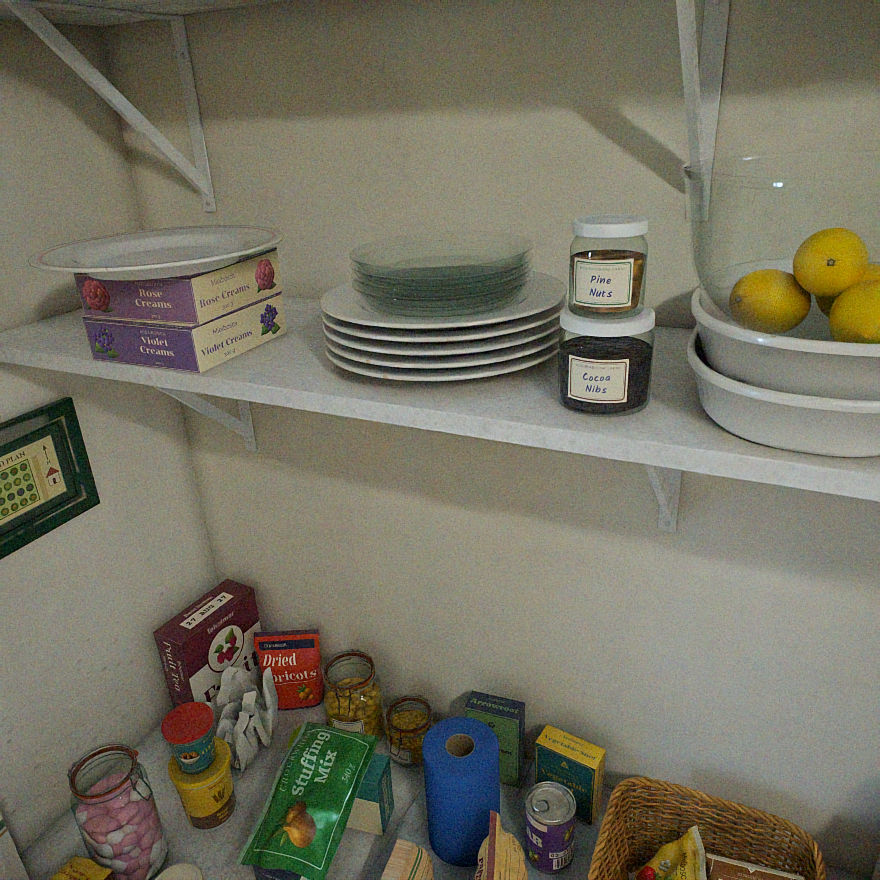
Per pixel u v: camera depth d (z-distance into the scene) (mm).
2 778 1151
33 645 1166
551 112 867
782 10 730
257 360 860
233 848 1190
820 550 930
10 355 964
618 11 795
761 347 540
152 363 853
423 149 957
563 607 1153
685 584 1038
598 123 849
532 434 654
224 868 1160
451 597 1253
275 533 1394
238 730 1291
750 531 963
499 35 859
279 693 1434
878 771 1018
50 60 1050
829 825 1090
